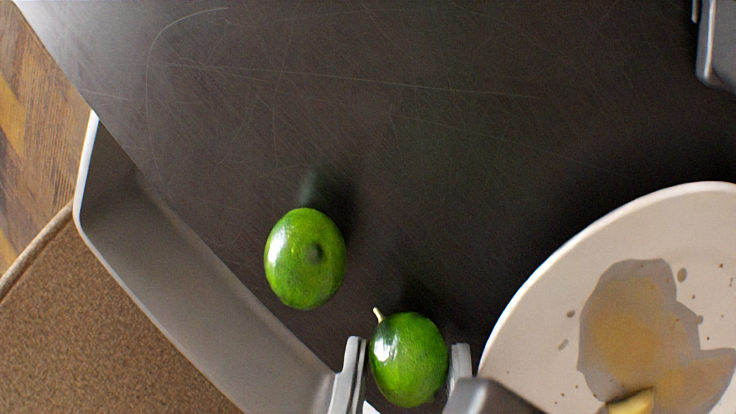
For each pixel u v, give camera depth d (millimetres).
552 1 156
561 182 190
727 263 166
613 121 170
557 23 160
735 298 176
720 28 114
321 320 274
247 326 732
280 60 202
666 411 224
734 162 154
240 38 202
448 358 228
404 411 295
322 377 776
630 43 152
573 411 244
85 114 1296
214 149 237
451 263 228
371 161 214
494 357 218
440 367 220
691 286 182
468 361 223
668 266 182
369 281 248
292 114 214
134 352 647
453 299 238
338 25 187
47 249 601
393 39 184
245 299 746
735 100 142
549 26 162
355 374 217
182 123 235
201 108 227
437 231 221
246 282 278
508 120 185
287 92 209
